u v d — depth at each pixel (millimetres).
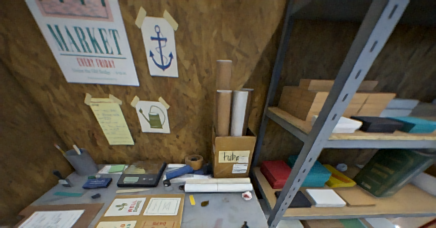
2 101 543
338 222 846
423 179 768
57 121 703
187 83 622
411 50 581
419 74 638
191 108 690
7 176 552
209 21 503
